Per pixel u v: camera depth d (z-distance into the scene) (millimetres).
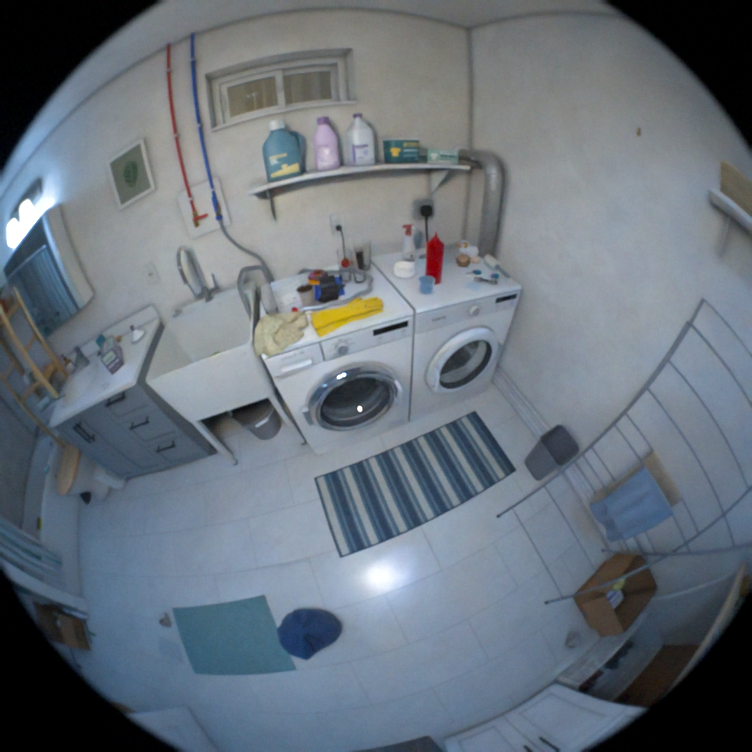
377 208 1297
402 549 1130
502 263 1376
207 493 1313
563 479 1277
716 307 325
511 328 1499
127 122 380
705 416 422
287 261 1326
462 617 851
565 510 1146
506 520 1175
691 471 471
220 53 369
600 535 973
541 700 312
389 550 1129
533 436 1503
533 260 1145
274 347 865
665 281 517
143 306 1075
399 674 655
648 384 425
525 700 393
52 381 814
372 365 1107
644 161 371
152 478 1333
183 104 497
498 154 1011
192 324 1173
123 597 652
